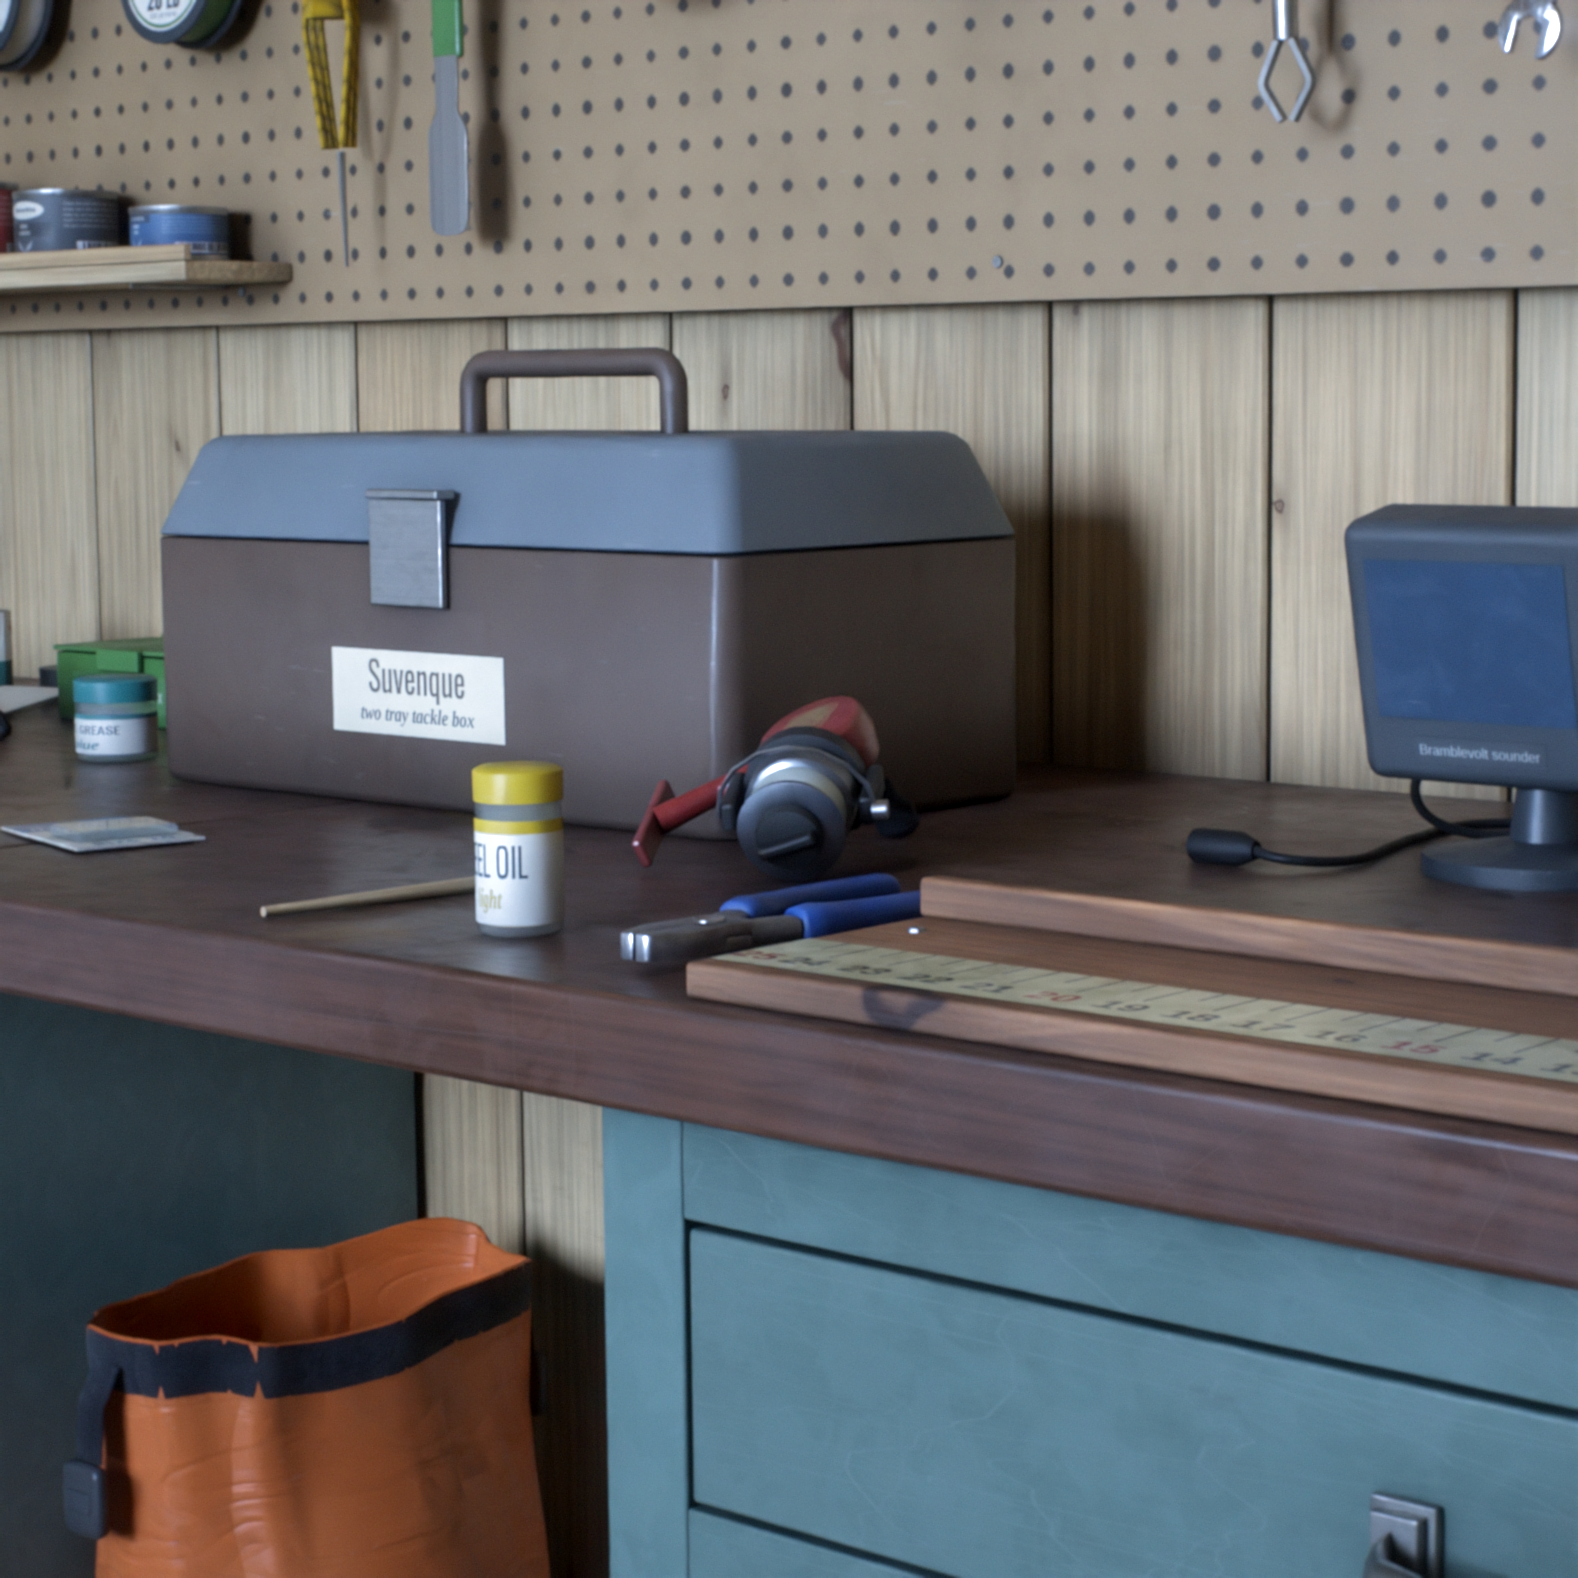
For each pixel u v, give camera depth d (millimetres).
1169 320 1707
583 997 1128
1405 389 1620
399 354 2093
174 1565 1793
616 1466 1168
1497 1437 931
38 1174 1923
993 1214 1044
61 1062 1929
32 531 2363
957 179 1758
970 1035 1031
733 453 1485
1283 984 1057
